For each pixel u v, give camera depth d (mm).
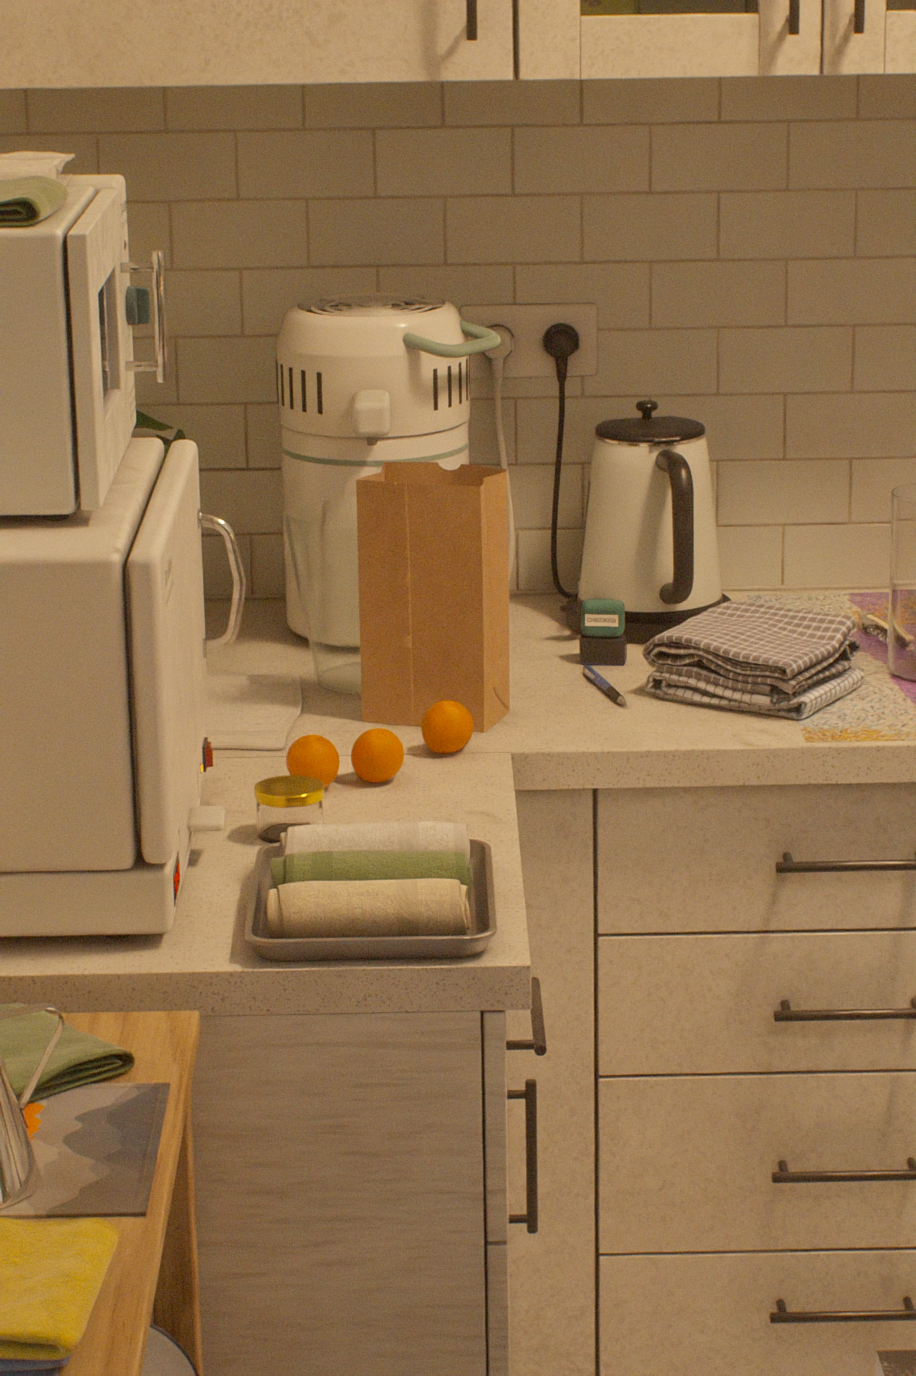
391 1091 2453
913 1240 3122
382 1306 2505
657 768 2957
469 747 2967
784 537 3506
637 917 3021
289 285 3418
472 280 3419
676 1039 3058
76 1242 1931
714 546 3341
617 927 3024
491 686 3024
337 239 3405
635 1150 3091
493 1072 2452
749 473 3484
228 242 3404
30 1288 1872
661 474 3282
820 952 3034
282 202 3392
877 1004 3050
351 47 3038
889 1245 3124
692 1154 3093
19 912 2456
